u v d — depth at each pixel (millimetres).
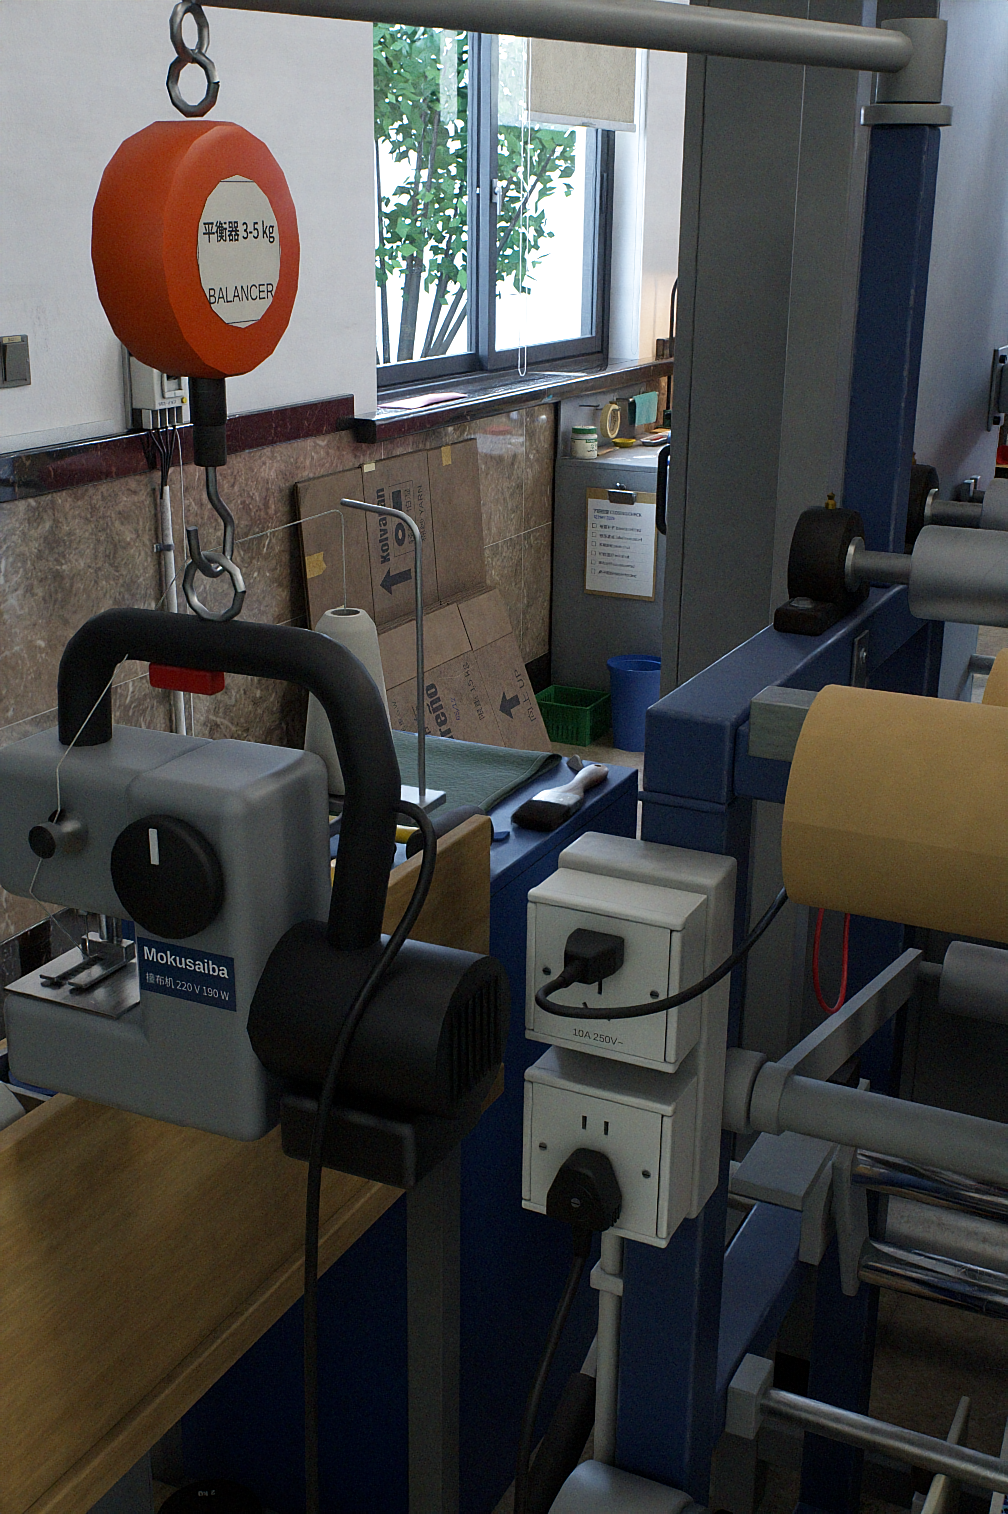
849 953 1446
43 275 2962
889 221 1131
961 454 2143
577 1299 2199
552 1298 2113
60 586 3095
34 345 2968
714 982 825
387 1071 826
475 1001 838
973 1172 914
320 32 3608
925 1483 1251
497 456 4629
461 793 1990
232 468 3523
